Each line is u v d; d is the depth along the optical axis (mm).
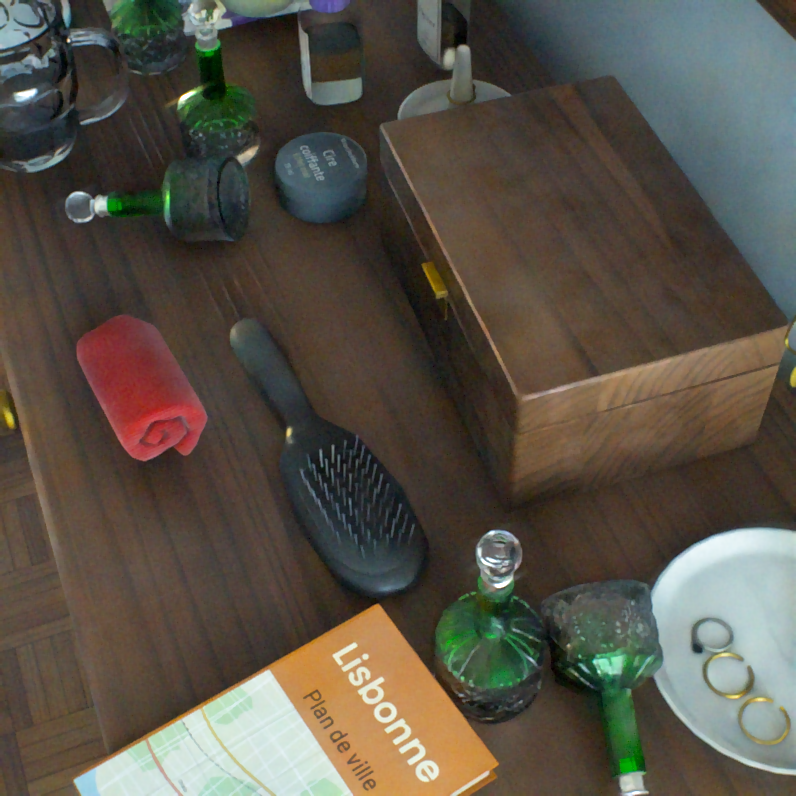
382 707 695
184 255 941
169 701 718
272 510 799
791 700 708
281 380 842
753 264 899
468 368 797
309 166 952
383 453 826
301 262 936
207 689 723
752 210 880
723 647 725
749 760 677
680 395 759
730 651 728
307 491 781
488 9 1133
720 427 800
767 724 699
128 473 818
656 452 797
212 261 937
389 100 1053
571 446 762
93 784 668
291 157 959
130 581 767
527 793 683
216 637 743
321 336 890
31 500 1878
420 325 891
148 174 998
